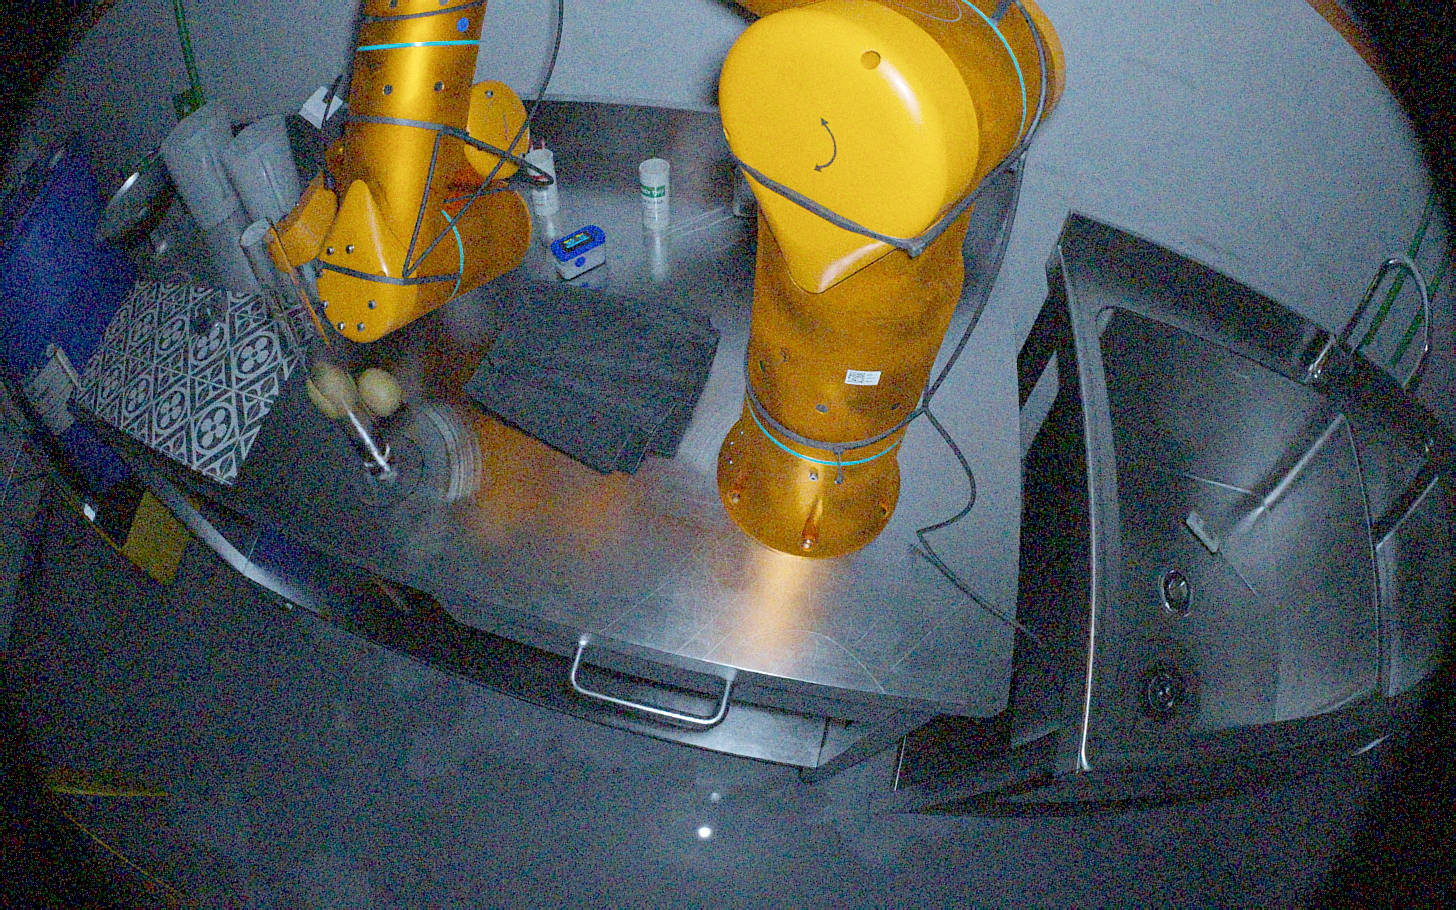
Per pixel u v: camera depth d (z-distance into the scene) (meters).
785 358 0.411
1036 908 1.039
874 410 0.424
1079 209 0.824
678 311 0.690
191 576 1.405
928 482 0.606
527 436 0.624
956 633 0.528
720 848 1.173
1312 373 0.718
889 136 0.244
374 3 0.364
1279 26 0.413
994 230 0.807
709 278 0.737
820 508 0.525
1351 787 0.930
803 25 0.235
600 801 1.222
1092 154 0.744
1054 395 1.145
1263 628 0.777
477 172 0.538
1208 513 0.901
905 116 0.234
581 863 1.141
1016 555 0.566
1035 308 0.999
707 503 0.591
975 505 0.594
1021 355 0.954
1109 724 0.473
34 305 0.718
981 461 0.619
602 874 1.130
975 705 0.493
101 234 0.838
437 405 0.641
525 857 1.137
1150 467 0.950
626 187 0.825
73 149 0.711
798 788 1.248
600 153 0.869
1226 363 0.744
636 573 0.555
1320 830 0.890
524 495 0.591
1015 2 0.279
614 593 0.545
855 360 0.384
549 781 1.239
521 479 0.599
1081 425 0.654
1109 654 0.510
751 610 0.540
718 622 0.534
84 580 1.317
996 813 1.024
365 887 1.034
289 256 0.588
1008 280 0.756
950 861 1.137
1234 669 0.746
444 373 0.662
